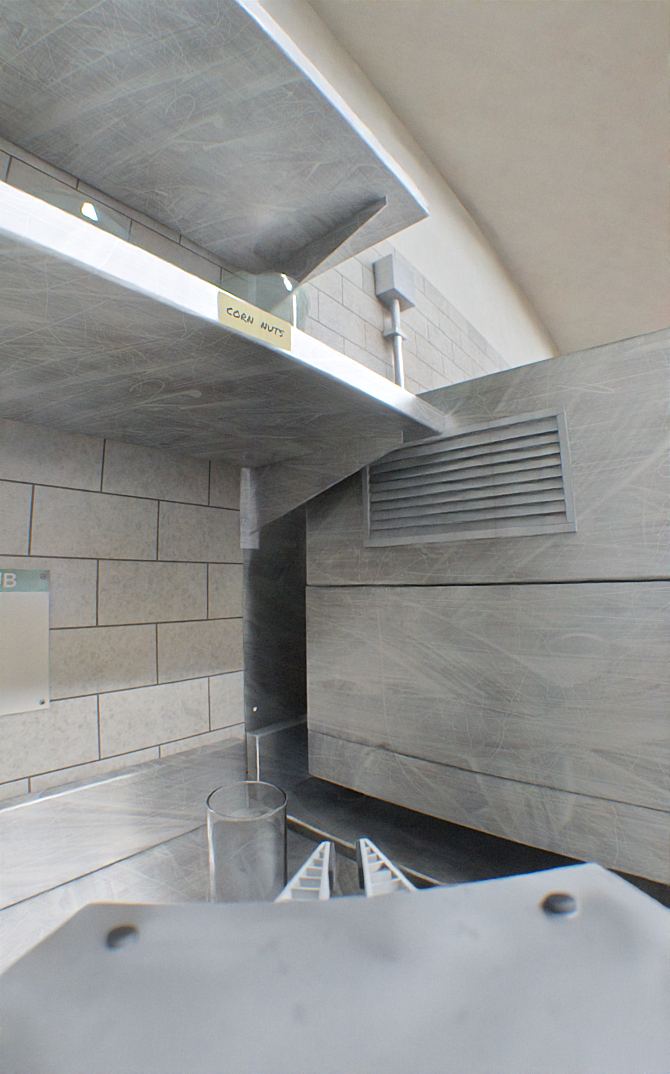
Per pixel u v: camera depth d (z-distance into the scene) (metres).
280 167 0.493
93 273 0.218
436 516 0.518
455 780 0.473
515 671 0.444
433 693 0.503
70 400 0.386
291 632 0.713
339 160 0.484
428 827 0.520
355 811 0.569
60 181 0.473
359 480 0.601
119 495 0.520
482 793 0.451
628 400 0.389
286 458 0.619
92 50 0.344
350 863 0.451
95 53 0.347
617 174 1.399
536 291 2.152
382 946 0.065
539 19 0.942
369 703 0.561
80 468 0.485
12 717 0.406
